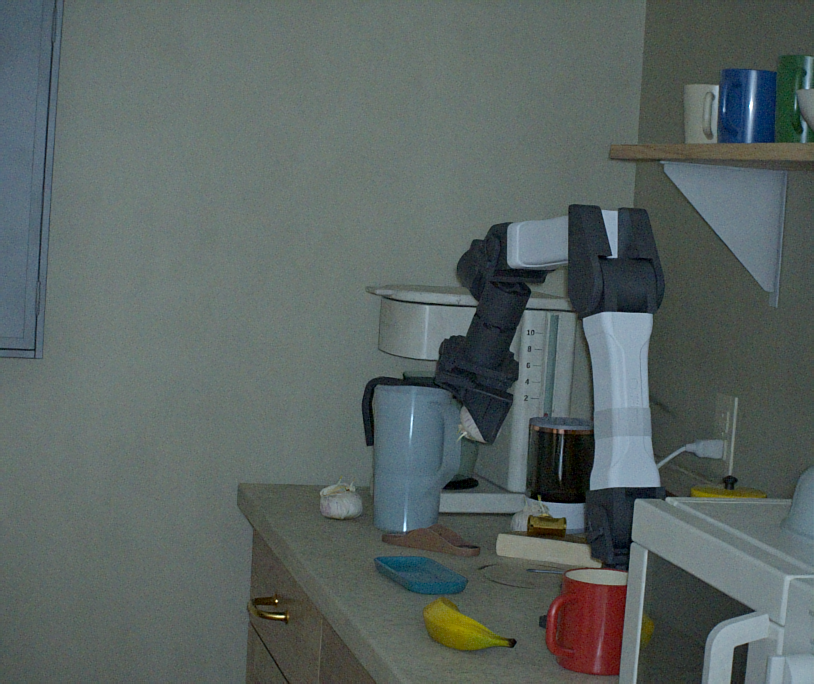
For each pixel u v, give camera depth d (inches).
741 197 96.53
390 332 107.33
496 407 94.67
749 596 57.12
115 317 112.78
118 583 114.31
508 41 116.56
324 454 116.42
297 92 113.95
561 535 95.50
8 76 106.29
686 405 109.06
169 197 112.83
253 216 114.07
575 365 119.49
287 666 100.05
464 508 106.54
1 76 106.20
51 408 112.43
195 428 114.49
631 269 82.57
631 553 67.44
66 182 111.37
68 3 110.38
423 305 104.83
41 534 112.98
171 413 114.08
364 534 99.17
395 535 98.08
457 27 115.76
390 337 107.29
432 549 95.63
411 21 115.08
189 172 112.95
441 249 116.85
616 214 84.98
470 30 115.96
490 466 110.64
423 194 116.27
